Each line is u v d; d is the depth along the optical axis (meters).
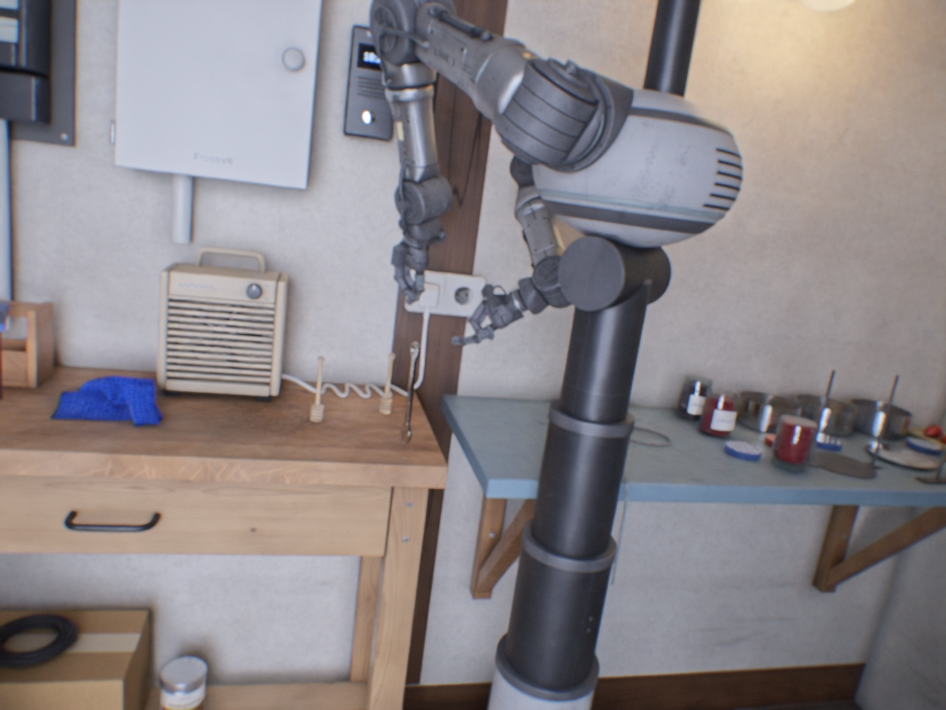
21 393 1.098
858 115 1.489
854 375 1.660
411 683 1.601
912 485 1.265
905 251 1.603
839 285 1.586
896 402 1.709
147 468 0.945
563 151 0.719
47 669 1.133
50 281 1.222
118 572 1.383
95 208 1.209
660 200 0.755
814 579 1.788
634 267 0.833
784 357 1.602
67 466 0.920
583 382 0.887
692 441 1.350
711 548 1.695
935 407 1.742
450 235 1.358
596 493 0.904
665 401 1.561
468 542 1.541
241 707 1.375
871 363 1.662
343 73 1.243
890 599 1.861
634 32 1.339
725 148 0.768
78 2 1.126
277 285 1.169
